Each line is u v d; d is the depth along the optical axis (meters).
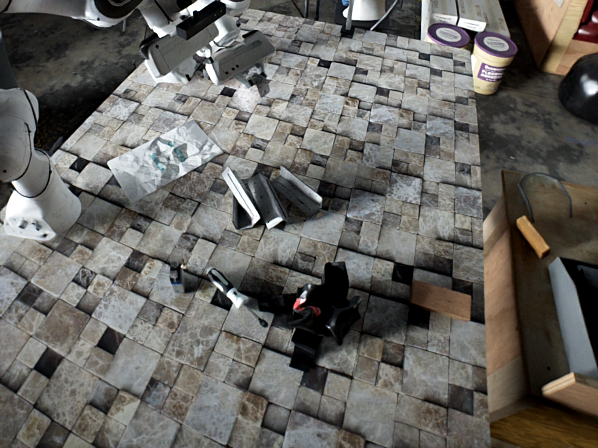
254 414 0.671
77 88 2.774
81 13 0.876
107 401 0.679
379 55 1.665
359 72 1.571
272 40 1.755
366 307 0.845
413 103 1.421
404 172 1.169
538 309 0.851
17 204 0.947
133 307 0.839
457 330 0.789
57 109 2.590
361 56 1.659
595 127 2.413
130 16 3.610
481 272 0.897
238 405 0.683
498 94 2.716
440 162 1.195
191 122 1.344
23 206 0.936
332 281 0.864
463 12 2.827
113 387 0.700
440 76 1.547
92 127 1.317
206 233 1.009
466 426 0.645
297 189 1.119
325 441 0.634
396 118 1.359
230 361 0.751
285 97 1.452
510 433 1.014
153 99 1.439
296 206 1.071
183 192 1.114
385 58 1.647
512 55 2.496
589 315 0.798
